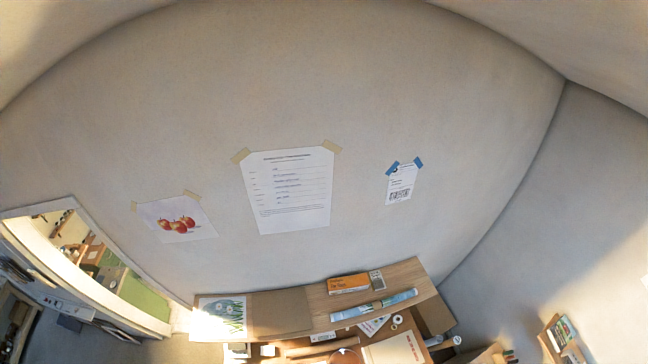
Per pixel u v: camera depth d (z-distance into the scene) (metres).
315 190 0.493
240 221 0.504
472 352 0.996
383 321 1.021
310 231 0.589
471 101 0.426
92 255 1.228
